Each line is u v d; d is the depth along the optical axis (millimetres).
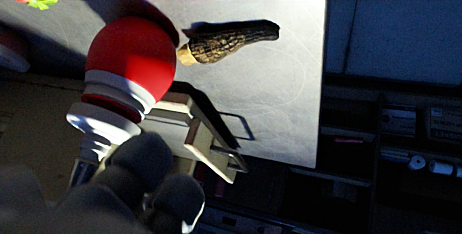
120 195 72
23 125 376
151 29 227
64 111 368
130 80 213
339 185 1517
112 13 246
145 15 236
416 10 1137
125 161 75
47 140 354
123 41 212
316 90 273
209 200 1506
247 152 552
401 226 1249
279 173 1484
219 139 446
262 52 240
